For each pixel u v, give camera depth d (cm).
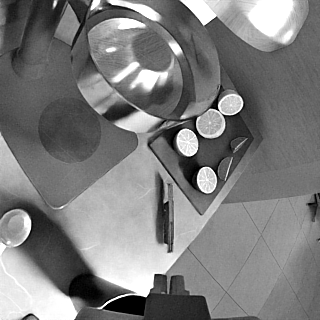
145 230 37.9
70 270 28.9
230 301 150.8
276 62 57.5
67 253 29.6
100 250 32.6
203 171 43.6
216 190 48.4
